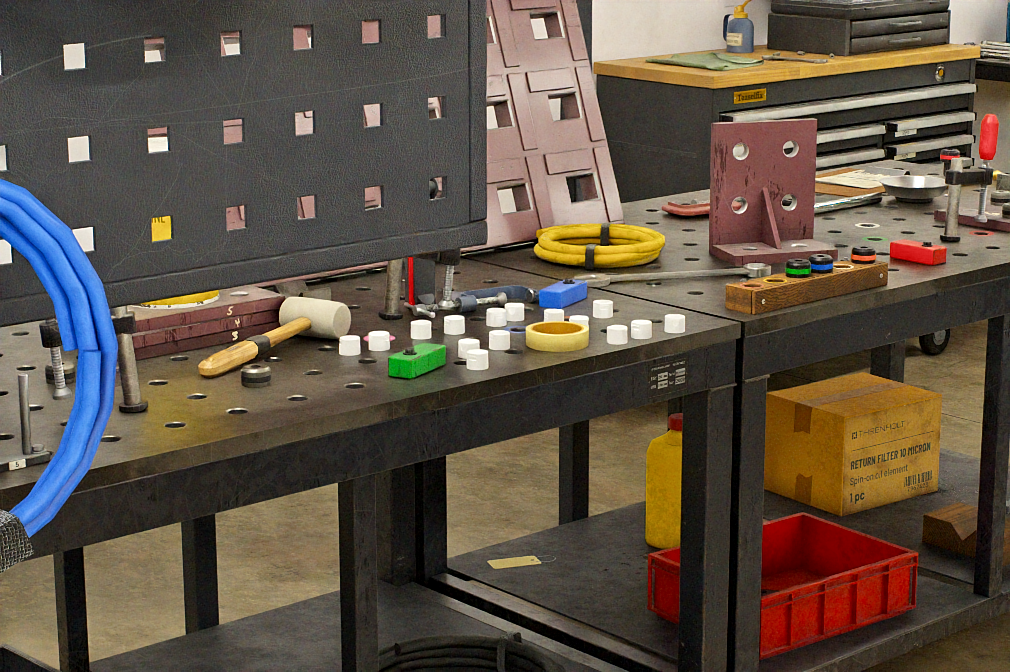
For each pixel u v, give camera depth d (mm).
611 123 6034
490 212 3916
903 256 3858
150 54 5123
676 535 4251
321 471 2872
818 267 3554
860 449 4483
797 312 3473
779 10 6320
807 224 3956
